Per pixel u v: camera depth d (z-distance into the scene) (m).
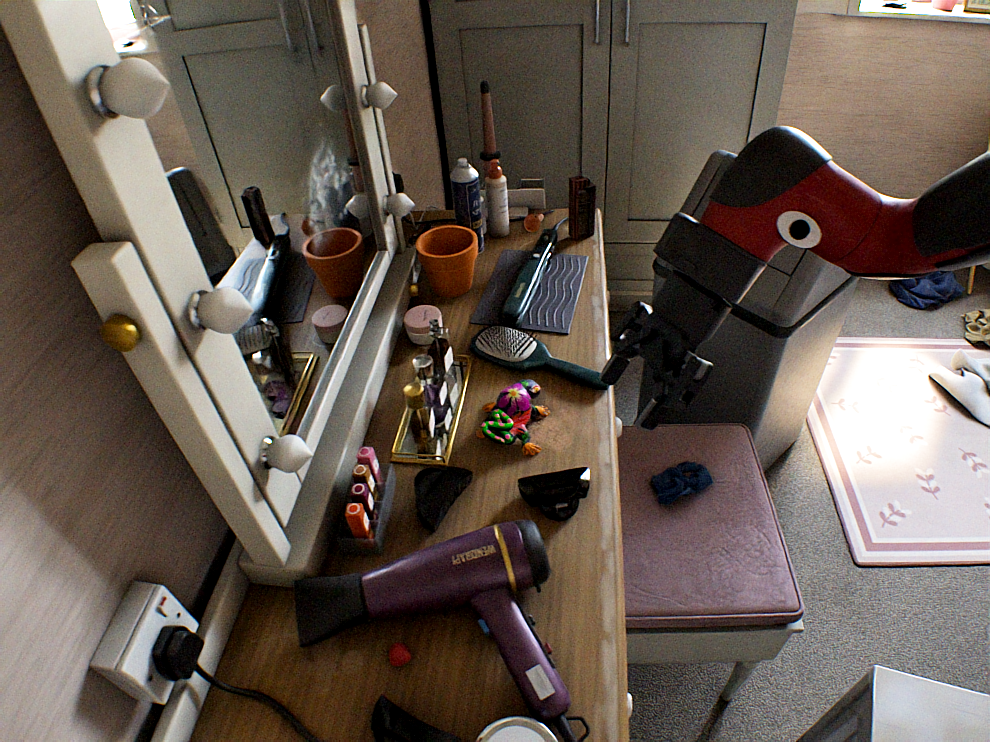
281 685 0.607
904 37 1.995
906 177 2.341
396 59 1.403
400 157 1.463
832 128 2.259
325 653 0.632
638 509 1.078
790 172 0.544
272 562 0.654
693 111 1.723
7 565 0.407
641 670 1.285
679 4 1.529
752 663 1.063
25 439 0.429
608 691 0.581
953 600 1.310
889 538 1.452
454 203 1.149
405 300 1.073
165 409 0.494
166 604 0.540
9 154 0.406
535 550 0.633
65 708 0.451
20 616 0.415
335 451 0.786
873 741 0.553
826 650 1.268
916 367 1.899
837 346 2.009
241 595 0.679
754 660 1.026
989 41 1.946
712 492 1.088
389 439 0.862
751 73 1.628
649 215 1.966
